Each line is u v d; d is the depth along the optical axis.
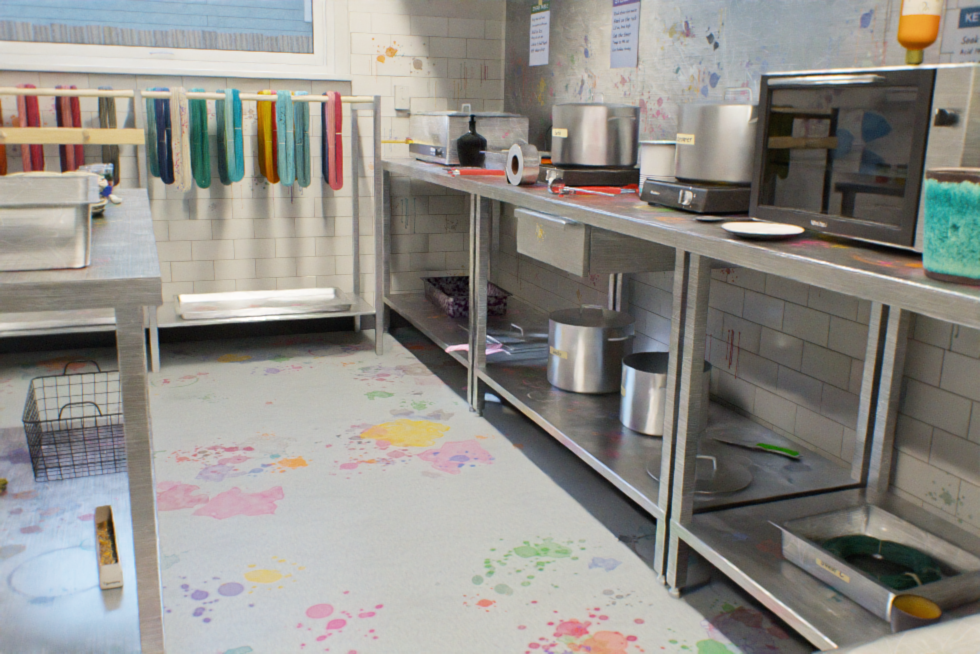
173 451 3.081
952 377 2.209
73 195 1.803
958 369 2.192
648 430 2.734
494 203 4.811
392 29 4.518
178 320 4.017
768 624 2.111
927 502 2.309
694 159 2.361
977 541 2.105
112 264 1.427
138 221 1.947
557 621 2.105
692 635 2.060
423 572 2.314
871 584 1.778
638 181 3.097
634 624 2.099
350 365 4.150
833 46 2.505
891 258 1.658
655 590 2.251
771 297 2.828
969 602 1.834
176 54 4.228
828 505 2.283
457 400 3.684
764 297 2.860
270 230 4.527
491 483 2.873
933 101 1.576
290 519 2.594
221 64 4.277
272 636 2.021
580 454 2.639
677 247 2.031
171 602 2.150
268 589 2.216
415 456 3.083
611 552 2.440
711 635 2.061
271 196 4.491
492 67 4.745
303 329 4.702
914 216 1.629
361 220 4.680
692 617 2.133
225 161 4.241
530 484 2.872
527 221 2.830
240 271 4.520
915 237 1.632
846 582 1.840
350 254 4.699
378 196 4.150
